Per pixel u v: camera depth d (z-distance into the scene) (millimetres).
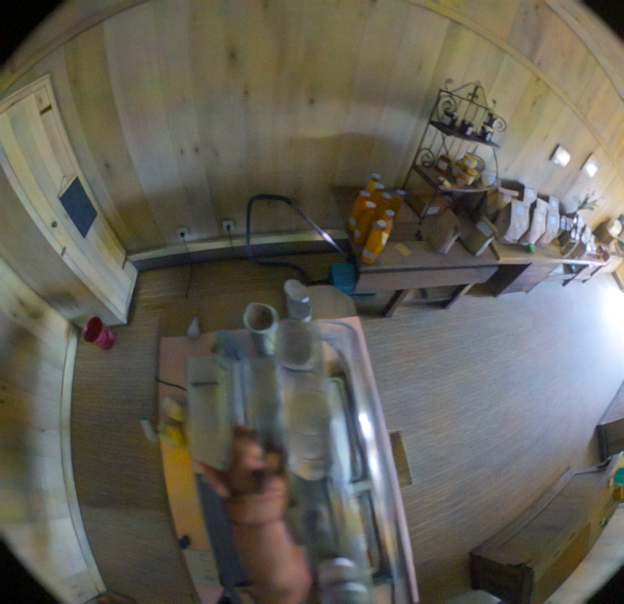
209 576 510
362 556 340
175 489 727
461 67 906
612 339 2532
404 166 1679
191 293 2008
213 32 621
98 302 1404
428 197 1657
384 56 899
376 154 1563
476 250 1558
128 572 620
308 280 2156
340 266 2091
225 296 1234
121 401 1434
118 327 1732
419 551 1114
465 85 947
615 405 1654
